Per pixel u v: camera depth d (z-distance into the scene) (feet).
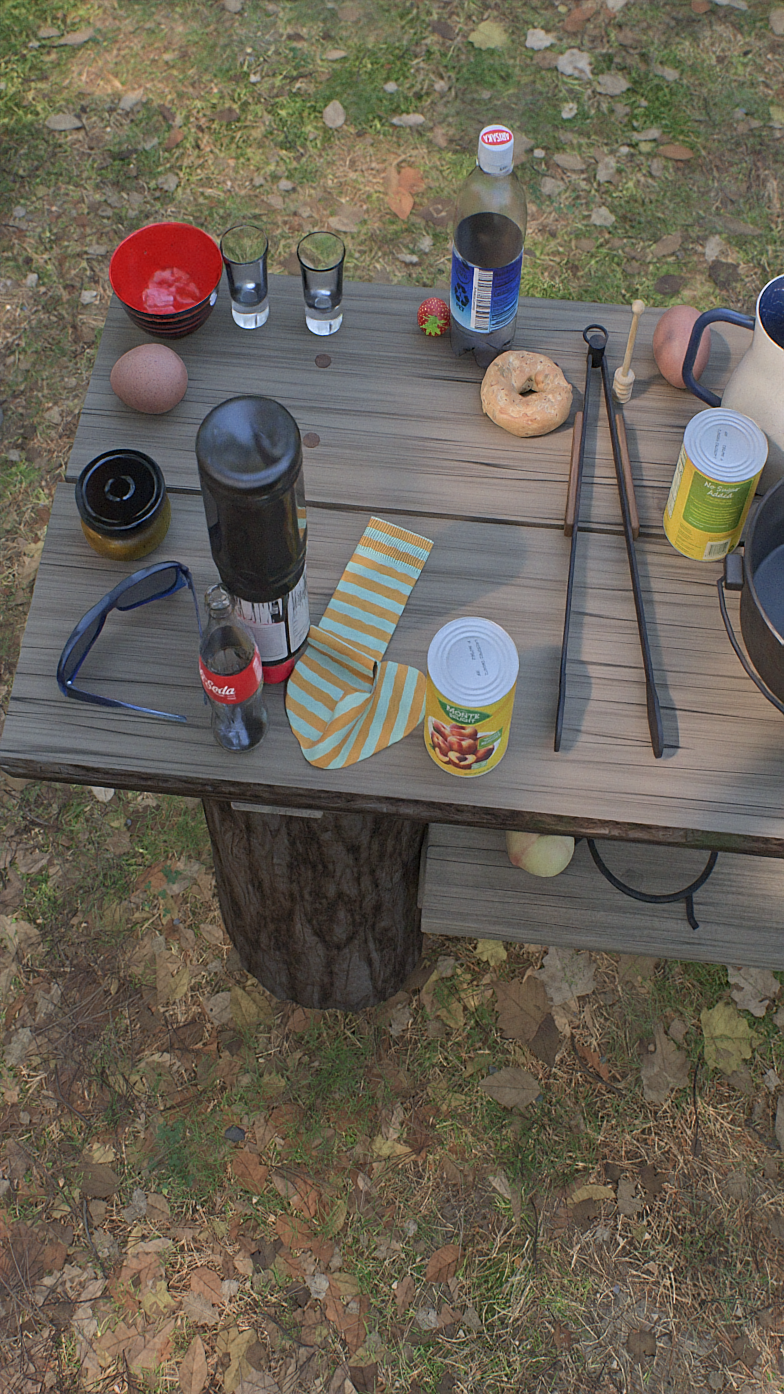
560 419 4.189
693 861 5.164
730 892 5.104
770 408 3.889
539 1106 5.788
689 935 5.018
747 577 3.521
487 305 4.146
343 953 5.493
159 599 3.916
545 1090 5.816
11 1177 5.618
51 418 7.642
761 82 9.181
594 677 3.803
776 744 3.704
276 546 3.215
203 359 4.377
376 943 5.518
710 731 3.722
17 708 3.733
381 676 3.761
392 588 3.922
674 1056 5.895
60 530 4.034
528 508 4.094
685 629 3.885
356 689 3.746
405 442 4.216
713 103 9.061
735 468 3.742
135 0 9.556
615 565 3.993
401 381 4.340
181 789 3.673
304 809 3.765
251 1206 5.575
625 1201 5.600
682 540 3.974
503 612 3.908
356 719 3.605
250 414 3.124
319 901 5.140
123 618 3.883
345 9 9.529
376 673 3.681
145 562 3.980
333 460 4.177
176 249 4.421
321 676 3.778
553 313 4.496
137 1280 5.432
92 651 3.827
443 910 5.056
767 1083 5.842
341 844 4.735
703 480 3.753
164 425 4.239
